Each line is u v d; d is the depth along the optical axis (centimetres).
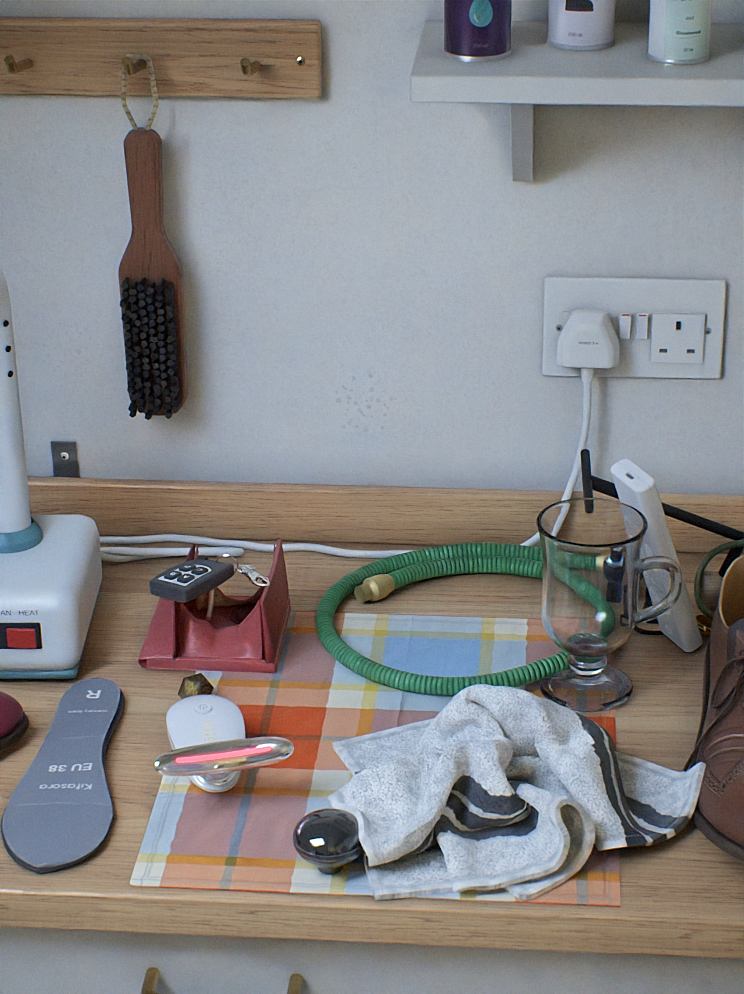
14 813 147.8
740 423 180.7
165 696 162.7
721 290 175.2
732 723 148.3
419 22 168.7
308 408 183.5
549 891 139.9
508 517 182.8
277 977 144.4
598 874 141.5
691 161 171.5
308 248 177.4
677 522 181.6
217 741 151.6
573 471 180.5
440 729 149.2
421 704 161.1
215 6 169.5
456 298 178.1
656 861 142.9
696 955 138.3
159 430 185.5
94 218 177.8
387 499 183.0
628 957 141.3
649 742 156.1
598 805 142.9
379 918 139.2
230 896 139.9
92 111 174.0
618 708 160.4
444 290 177.9
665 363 178.3
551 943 138.9
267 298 179.5
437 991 143.8
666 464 182.8
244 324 180.7
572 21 158.3
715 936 137.6
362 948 142.8
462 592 177.0
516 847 141.9
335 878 141.5
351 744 155.3
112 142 174.9
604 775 145.2
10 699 155.9
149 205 173.0
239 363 182.2
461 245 176.1
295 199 175.7
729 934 137.4
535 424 182.3
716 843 143.0
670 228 174.0
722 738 147.7
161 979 145.3
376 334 180.1
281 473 186.3
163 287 174.4
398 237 176.3
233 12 169.6
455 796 143.8
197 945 143.8
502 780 141.3
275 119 173.0
